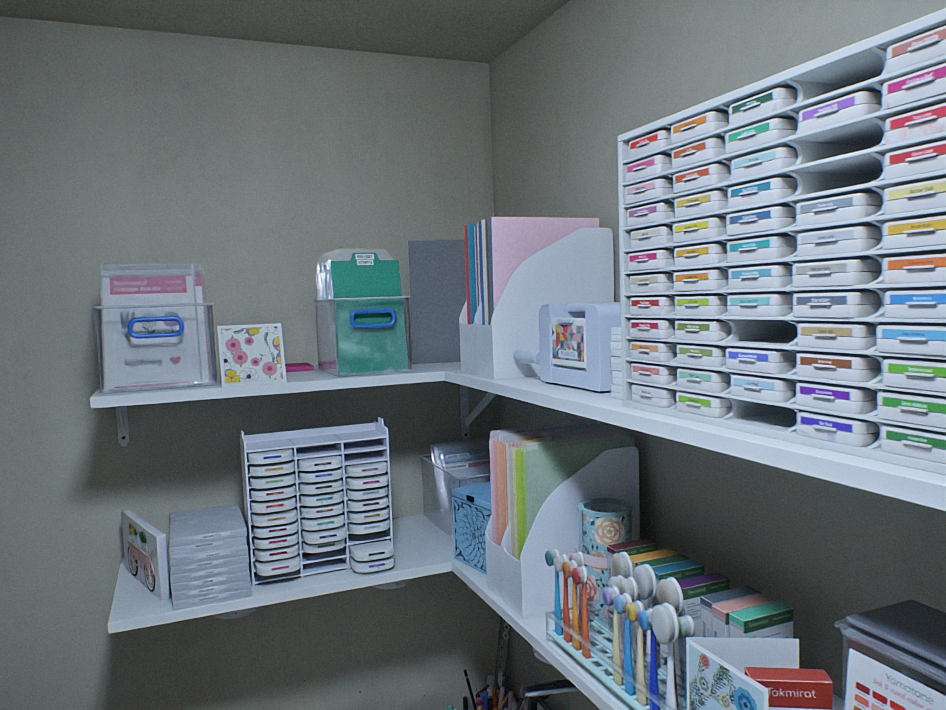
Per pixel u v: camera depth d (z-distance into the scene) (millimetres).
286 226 1675
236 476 1667
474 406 1880
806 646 1002
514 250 1283
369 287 1453
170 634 1635
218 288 1627
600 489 1259
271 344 1362
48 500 1527
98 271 1535
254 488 1401
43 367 1508
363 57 1717
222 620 1676
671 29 1182
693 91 1142
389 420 1796
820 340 638
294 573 1440
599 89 1385
